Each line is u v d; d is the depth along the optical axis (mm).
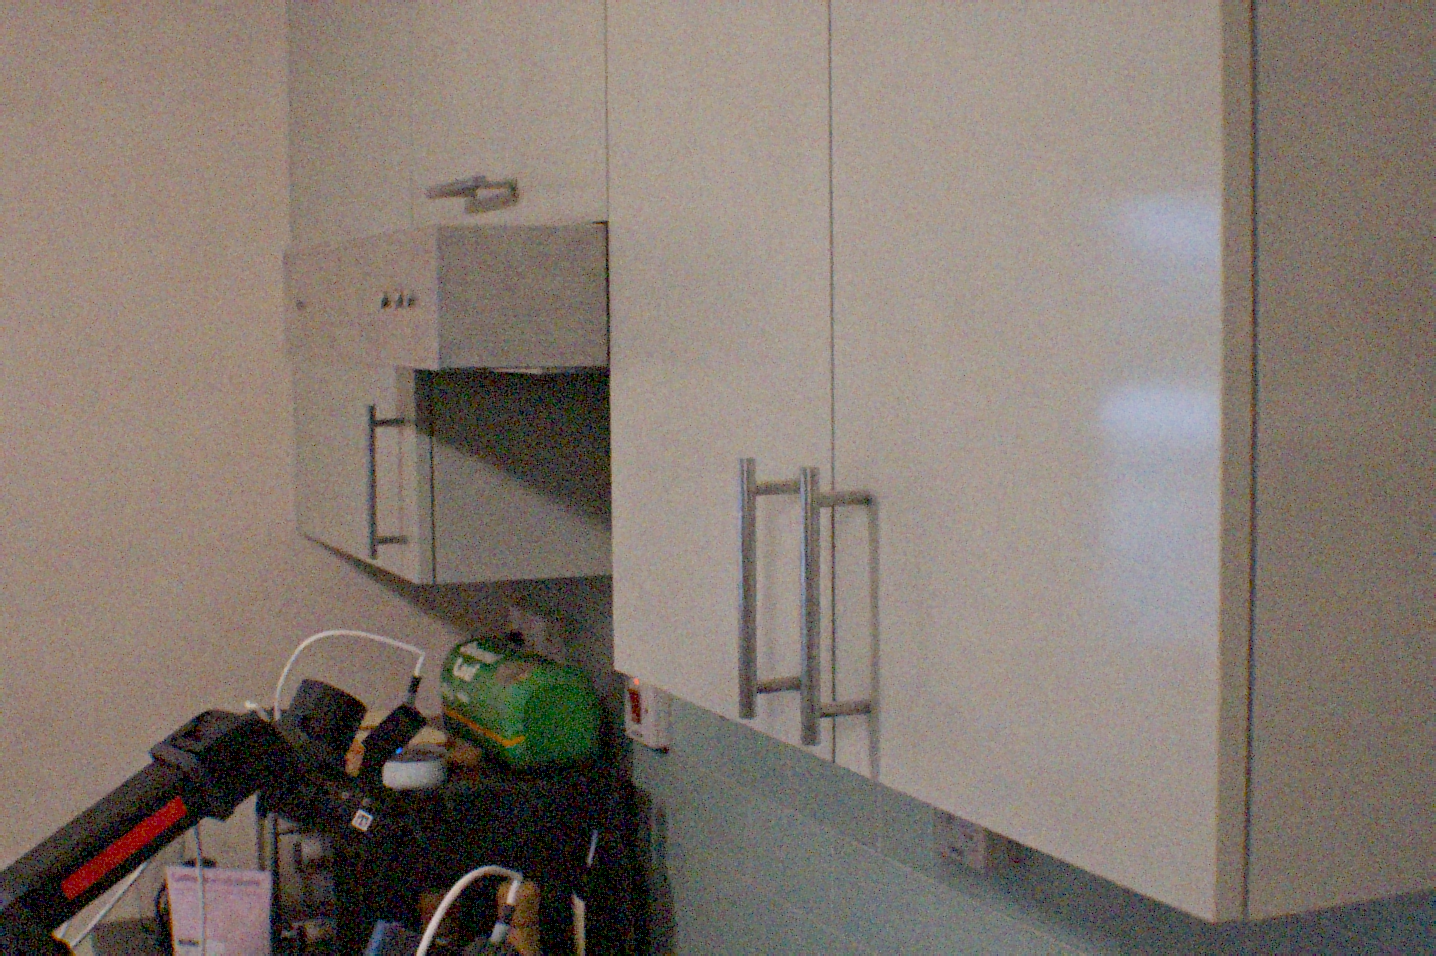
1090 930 1615
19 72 2656
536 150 1817
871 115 1237
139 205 2728
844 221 1275
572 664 2741
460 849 1769
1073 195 1039
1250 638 952
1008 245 1099
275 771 1682
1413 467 977
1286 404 946
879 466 1245
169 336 2754
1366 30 951
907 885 1896
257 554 2819
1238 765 951
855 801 1989
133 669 2763
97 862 1578
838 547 1300
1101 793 1035
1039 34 1062
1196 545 955
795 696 1366
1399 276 967
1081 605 1047
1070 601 1057
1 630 2693
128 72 2710
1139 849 1006
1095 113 1018
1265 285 937
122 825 1592
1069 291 1047
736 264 1428
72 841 1575
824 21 1289
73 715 2736
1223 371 933
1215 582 943
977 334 1133
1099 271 1021
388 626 2896
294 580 2841
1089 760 1045
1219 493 938
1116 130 1002
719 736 2291
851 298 1271
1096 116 1017
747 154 1404
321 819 1712
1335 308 953
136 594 2759
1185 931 1497
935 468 1182
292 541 2836
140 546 2757
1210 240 936
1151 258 980
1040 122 1065
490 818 2391
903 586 1223
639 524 1618
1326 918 1348
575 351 1658
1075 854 1059
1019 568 1102
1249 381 939
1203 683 954
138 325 2738
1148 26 973
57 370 2700
